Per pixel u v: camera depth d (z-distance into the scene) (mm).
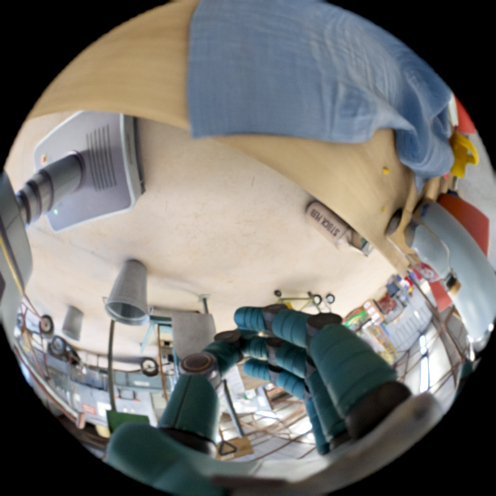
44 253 577
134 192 548
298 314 120
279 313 132
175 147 695
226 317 1981
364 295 4352
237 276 1509
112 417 276
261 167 926
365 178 71
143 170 666
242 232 1205
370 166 66
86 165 358
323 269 1989
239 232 1196
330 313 108
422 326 4394
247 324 148
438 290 155
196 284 1408
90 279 959
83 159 334
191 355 118
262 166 924
